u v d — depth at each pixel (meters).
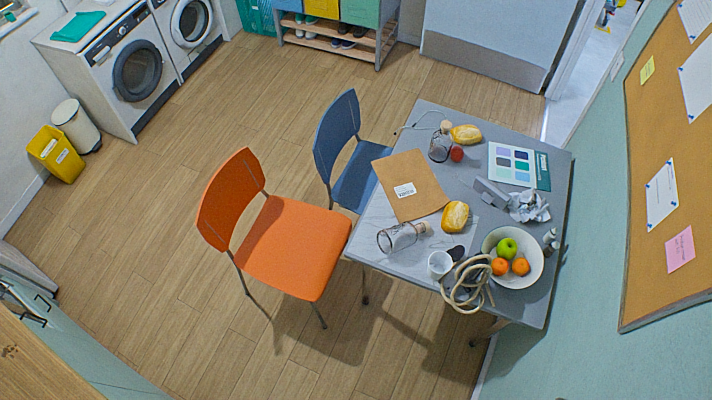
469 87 2.781
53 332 1.253
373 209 1.406
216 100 2.763
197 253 2.124
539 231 1.343
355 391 1.732
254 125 2.616
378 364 1.799
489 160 1.507
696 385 0.451
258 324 1.912
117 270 2.064
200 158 2.480
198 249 2.137
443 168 1.497
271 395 1.723
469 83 2.804
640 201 0.820
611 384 0.663
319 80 2.837
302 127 2.593
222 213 1.483
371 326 1.901
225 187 1.469
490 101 2.704
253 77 2.881
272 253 1.640
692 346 0.484
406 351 1.829
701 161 0.595
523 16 2.286
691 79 0.691
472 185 1.453
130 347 1.826
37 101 2.160
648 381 0.551
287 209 1.741
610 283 0.865
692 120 0.656
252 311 1.948
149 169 2.446
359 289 2.005
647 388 0.545
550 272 1.258
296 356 1.826
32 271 1.738
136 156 2.511
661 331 0.573
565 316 1.081
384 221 1.380
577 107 2.688
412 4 2.748
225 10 2.943
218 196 1.440
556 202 1.405
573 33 2.203
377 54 2.739
